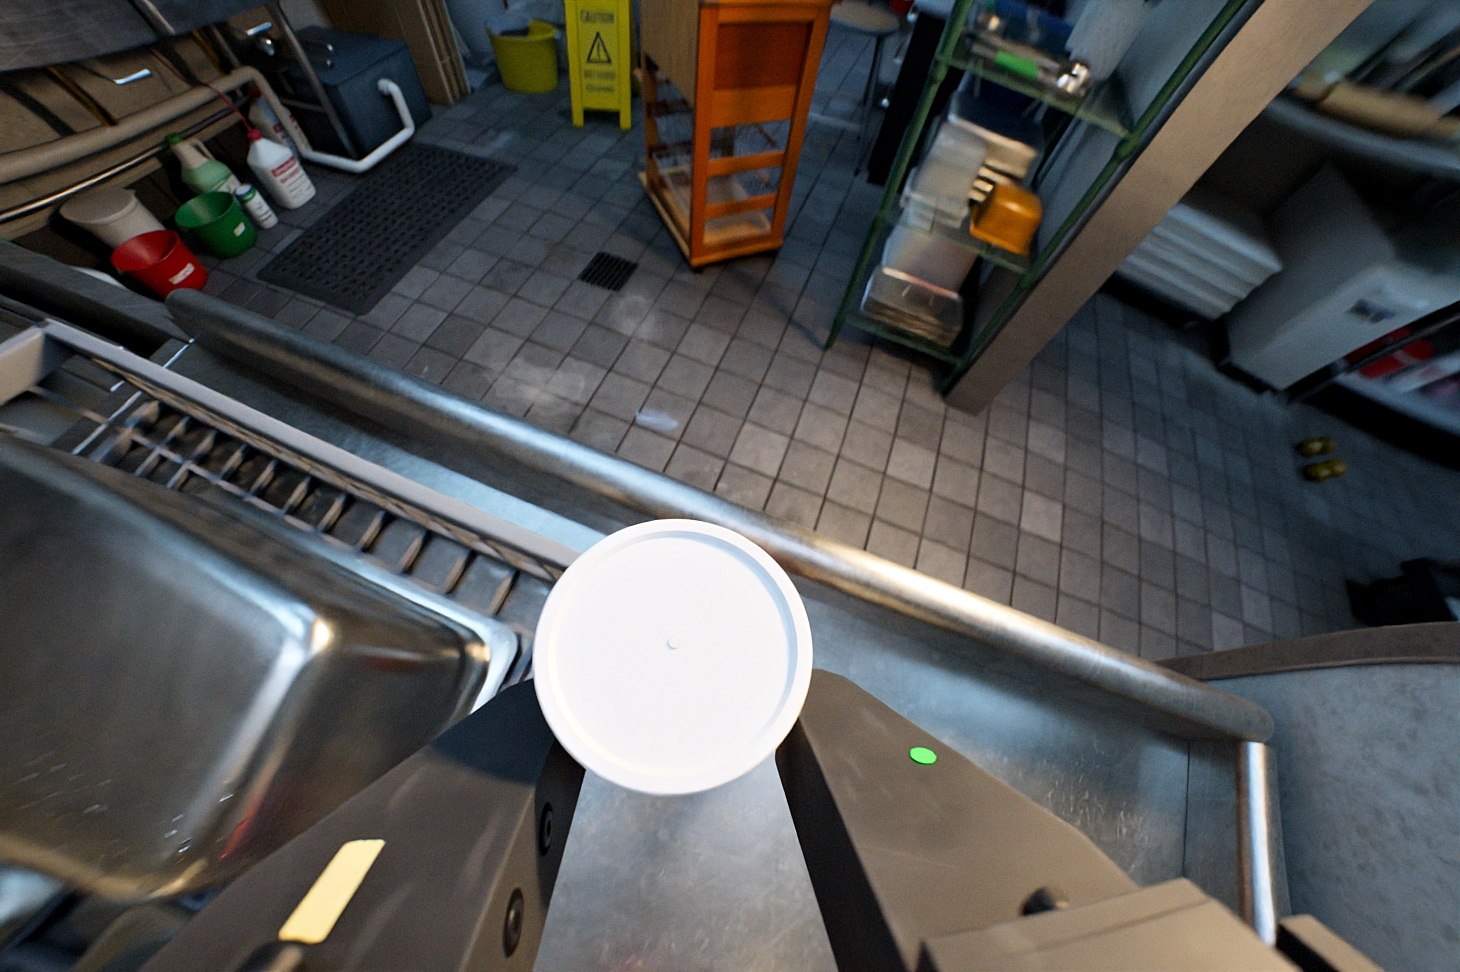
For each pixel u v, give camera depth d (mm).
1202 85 675
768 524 327
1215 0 698
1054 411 1678
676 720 75
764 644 83
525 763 75
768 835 296
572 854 278
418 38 1828
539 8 2299
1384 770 251
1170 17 828
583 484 332
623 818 291
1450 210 1632
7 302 369
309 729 174
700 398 1517
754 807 302
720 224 1768
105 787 139
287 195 1646
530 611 338
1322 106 1129
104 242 1378
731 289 1732
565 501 376
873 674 347
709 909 274
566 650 78
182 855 137
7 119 1257
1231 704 307
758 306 1712
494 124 2064
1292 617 1439
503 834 59
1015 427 1620
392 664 217
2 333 378
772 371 1592
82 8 1021
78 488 183
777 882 284
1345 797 263
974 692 349
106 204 1343
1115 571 1429
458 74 2050
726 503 331
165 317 367
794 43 1148
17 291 501
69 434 344
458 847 56
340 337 1466
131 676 155
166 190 1585
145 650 159
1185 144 755
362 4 1747
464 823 61
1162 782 332
